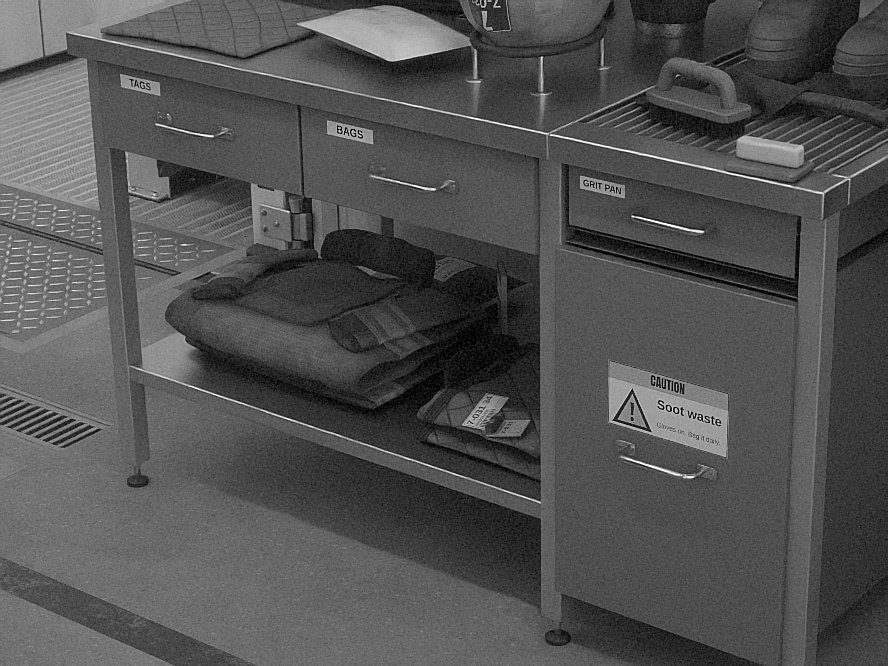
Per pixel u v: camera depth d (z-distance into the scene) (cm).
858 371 311.5
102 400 426.6
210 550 370.0
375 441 352.4
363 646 340.5
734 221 293.3
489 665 334.5
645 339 307.0
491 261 427.6
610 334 310.6
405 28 334.4
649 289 303.6
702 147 296.9
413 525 376.6
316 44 347.8
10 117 598.2
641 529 318.9
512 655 337.0
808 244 286.3
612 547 323.6
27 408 424.2
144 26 358.0
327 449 404.6
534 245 314.1
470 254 430.4
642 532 319.0
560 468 324.9
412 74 331.1
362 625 346.3
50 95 616.5
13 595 357.4
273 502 385.6
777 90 306.7
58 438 411.6
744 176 285.4
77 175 551.6
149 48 348.1
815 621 309.5
